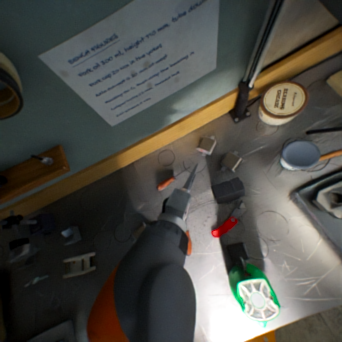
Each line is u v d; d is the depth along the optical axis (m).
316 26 0.618
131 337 0.291
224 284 0.625
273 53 0.632
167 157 0.762
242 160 0.686
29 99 0.383
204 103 0.629
